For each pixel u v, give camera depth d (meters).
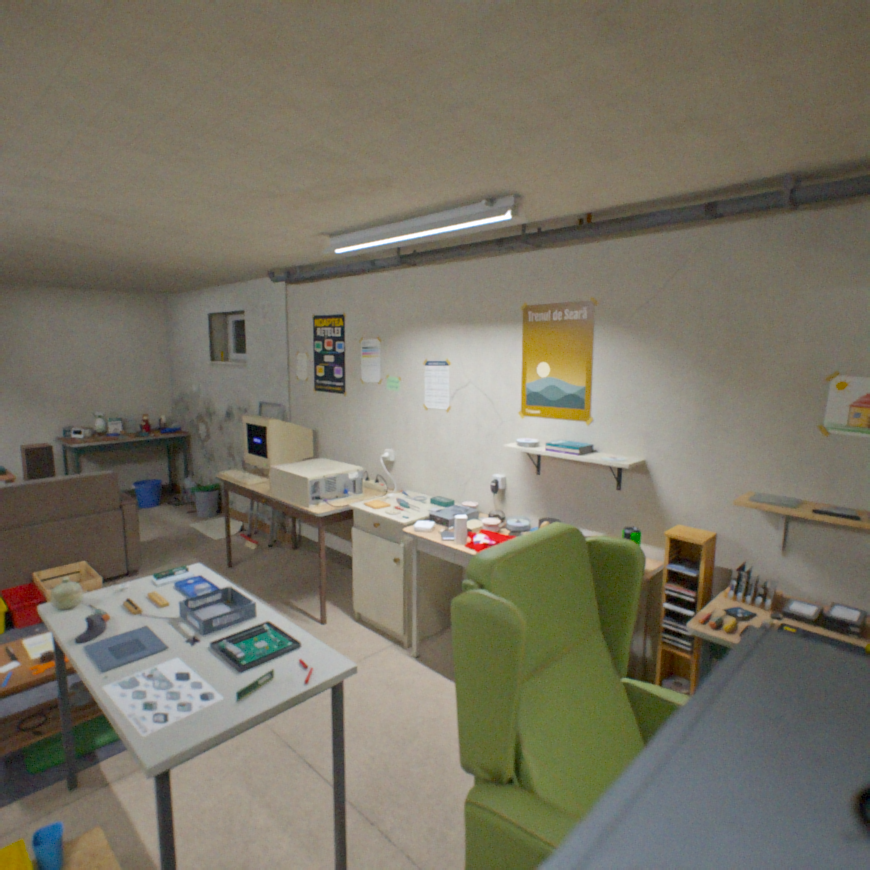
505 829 1.287
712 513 2.387
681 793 0.497
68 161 1.828
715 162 1.796
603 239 2.608
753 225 2.171
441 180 2.005
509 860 1.293
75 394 5.821
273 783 2.187
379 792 2.146
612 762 1.570
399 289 3.619
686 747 0.555
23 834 1.950
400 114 1.447
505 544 1.567
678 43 1.106
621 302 2.577
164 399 6.462
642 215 2.280
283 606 3.696
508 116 1.455
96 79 1.270
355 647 3.192
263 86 1.298
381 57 1.166
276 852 1.887
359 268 3.597
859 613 1.942
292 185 2.078
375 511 3.242
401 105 1.394
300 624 3.455
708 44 1.109
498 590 1.441
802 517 1.982
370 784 2.185
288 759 2.315
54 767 2.255
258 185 2.081
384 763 2.297
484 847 1.349
